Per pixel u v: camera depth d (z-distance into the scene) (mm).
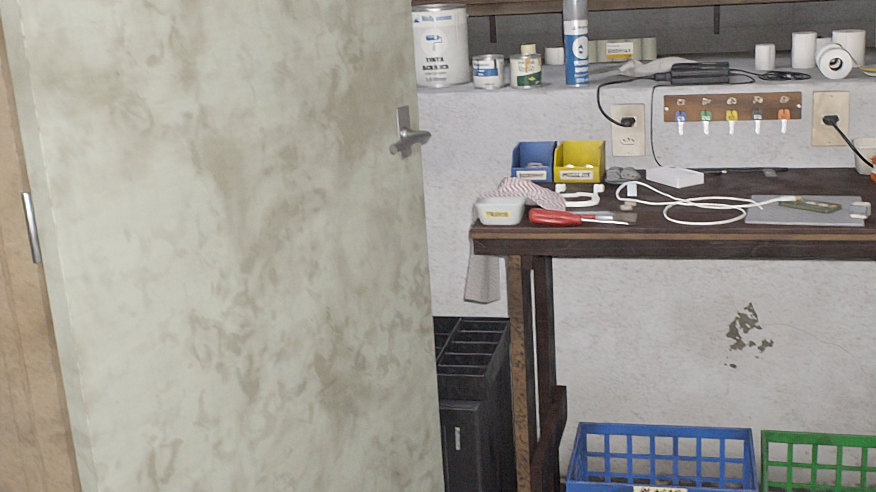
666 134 2488
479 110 2574
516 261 2166
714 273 2554
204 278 1590
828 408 2582
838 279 2491
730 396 2631
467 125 2592
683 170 2377
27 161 1345
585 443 2645
